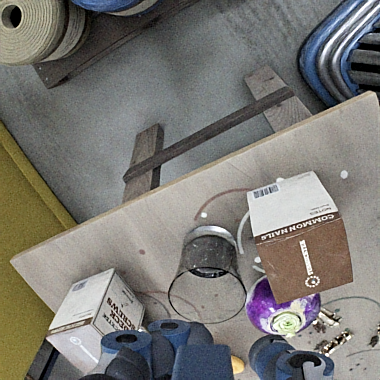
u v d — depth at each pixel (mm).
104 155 1184
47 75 952
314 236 288
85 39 887
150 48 1015
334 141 360
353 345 503
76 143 1171
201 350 80
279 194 356
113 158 1186
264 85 898
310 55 864
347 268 301
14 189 1069
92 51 915
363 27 740
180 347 83
